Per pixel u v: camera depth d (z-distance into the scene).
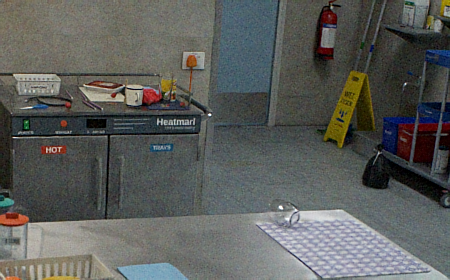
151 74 5.001
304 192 6.935
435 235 6.198
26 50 4.879
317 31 8.708
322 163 7.735
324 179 7.292
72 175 4.436
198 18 5.093
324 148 8.211
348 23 8.773
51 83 4.614
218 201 6.606
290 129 8.813
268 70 8.707
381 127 8.555
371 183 7.129
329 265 3.041
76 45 4.947
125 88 4.845
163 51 5.098
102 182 4.492
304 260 3.069
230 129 8.669
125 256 3.019
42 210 4.451
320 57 8.652
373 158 7.133
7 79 4.901
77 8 4.883
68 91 4.758
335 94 8.984
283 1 8.504
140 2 4.970
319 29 8.586
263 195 6.804
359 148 8.102
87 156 4.426
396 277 2.988
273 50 8.653
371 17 8.601
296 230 3.344
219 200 6.629
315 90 8.907
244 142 8.241
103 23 4.950
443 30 7.608
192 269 2.948
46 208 4.453
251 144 8.189
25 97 4.564
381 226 6.305
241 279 2.895
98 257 2.996
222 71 8.577
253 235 3.279
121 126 4.425
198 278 2.882
